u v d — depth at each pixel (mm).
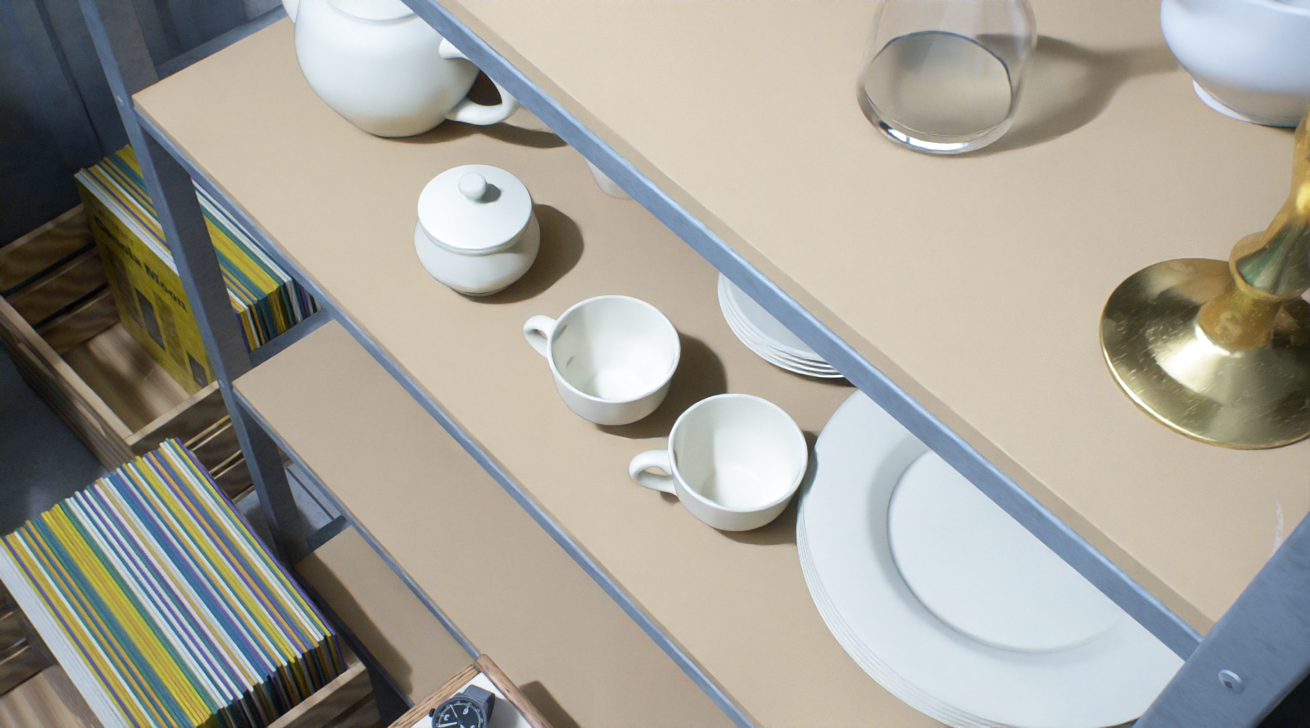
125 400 2095
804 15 680
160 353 2091
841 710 913
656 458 943
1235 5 586
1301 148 482
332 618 1831
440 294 1083
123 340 2153
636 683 1343
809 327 600
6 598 1682
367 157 1156
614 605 1385
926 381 566
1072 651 905
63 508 1642
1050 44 674
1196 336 564
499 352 1056
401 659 1774
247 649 1555
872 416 980
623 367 1041
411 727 1208
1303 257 521
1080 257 604
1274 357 561
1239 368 558
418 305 1077
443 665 1772
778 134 637
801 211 613
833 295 588
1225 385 557
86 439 2005
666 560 966
